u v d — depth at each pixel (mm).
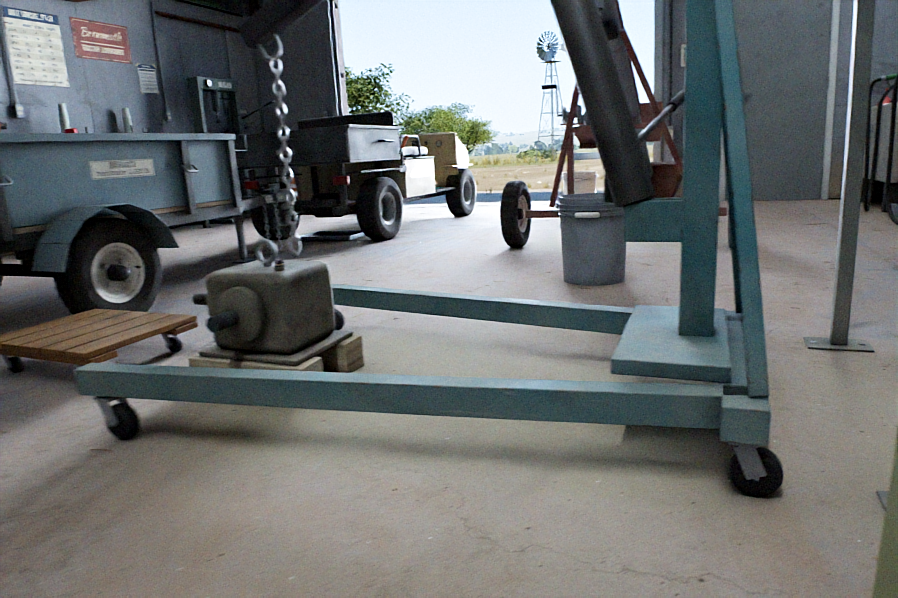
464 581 811
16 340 1745
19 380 1736
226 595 806
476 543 891
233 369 1226
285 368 1452
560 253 3369
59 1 5192
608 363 1608
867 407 1246
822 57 5262
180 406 1479
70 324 1904
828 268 2601
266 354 1513
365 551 886
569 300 2306
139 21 5971
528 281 2687
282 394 1162
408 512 980
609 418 1014
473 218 5503
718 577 785
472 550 875
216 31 6938
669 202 1131
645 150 4196
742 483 957
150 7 6082
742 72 5539
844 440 1117
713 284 1134
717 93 1056
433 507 991
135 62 5958
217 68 6985
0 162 1965
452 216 5798
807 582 761
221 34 7013
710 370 1011
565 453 1143
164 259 4069
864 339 1666
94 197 2294
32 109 5034
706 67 1053
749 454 936
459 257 3429
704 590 763
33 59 5010
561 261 3125
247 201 3437
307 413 1397
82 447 1277
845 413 1227
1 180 1951
